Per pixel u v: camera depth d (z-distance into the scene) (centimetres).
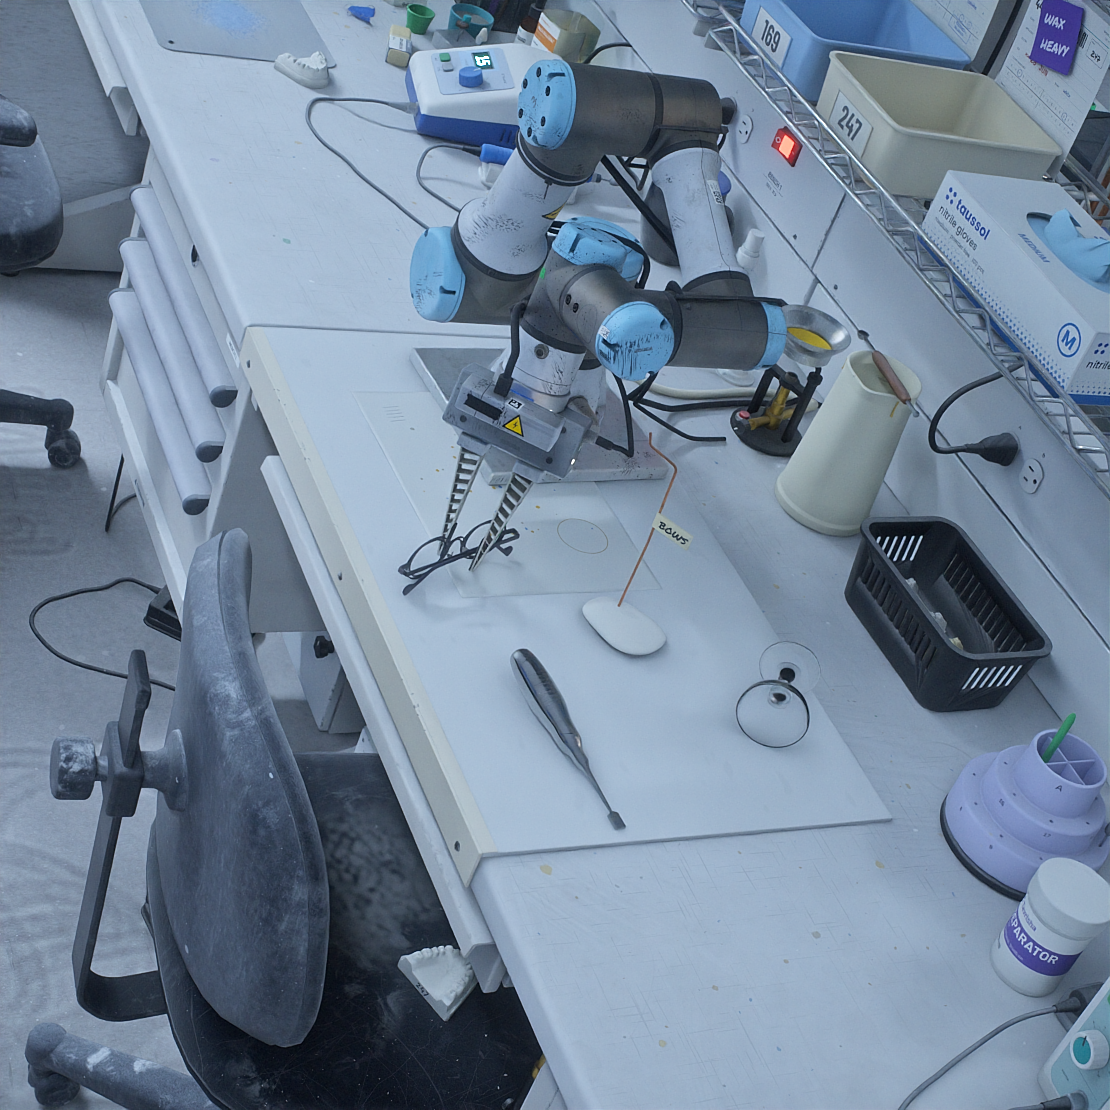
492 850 154.1
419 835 167.1
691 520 198.7
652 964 151.0
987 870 169.7
